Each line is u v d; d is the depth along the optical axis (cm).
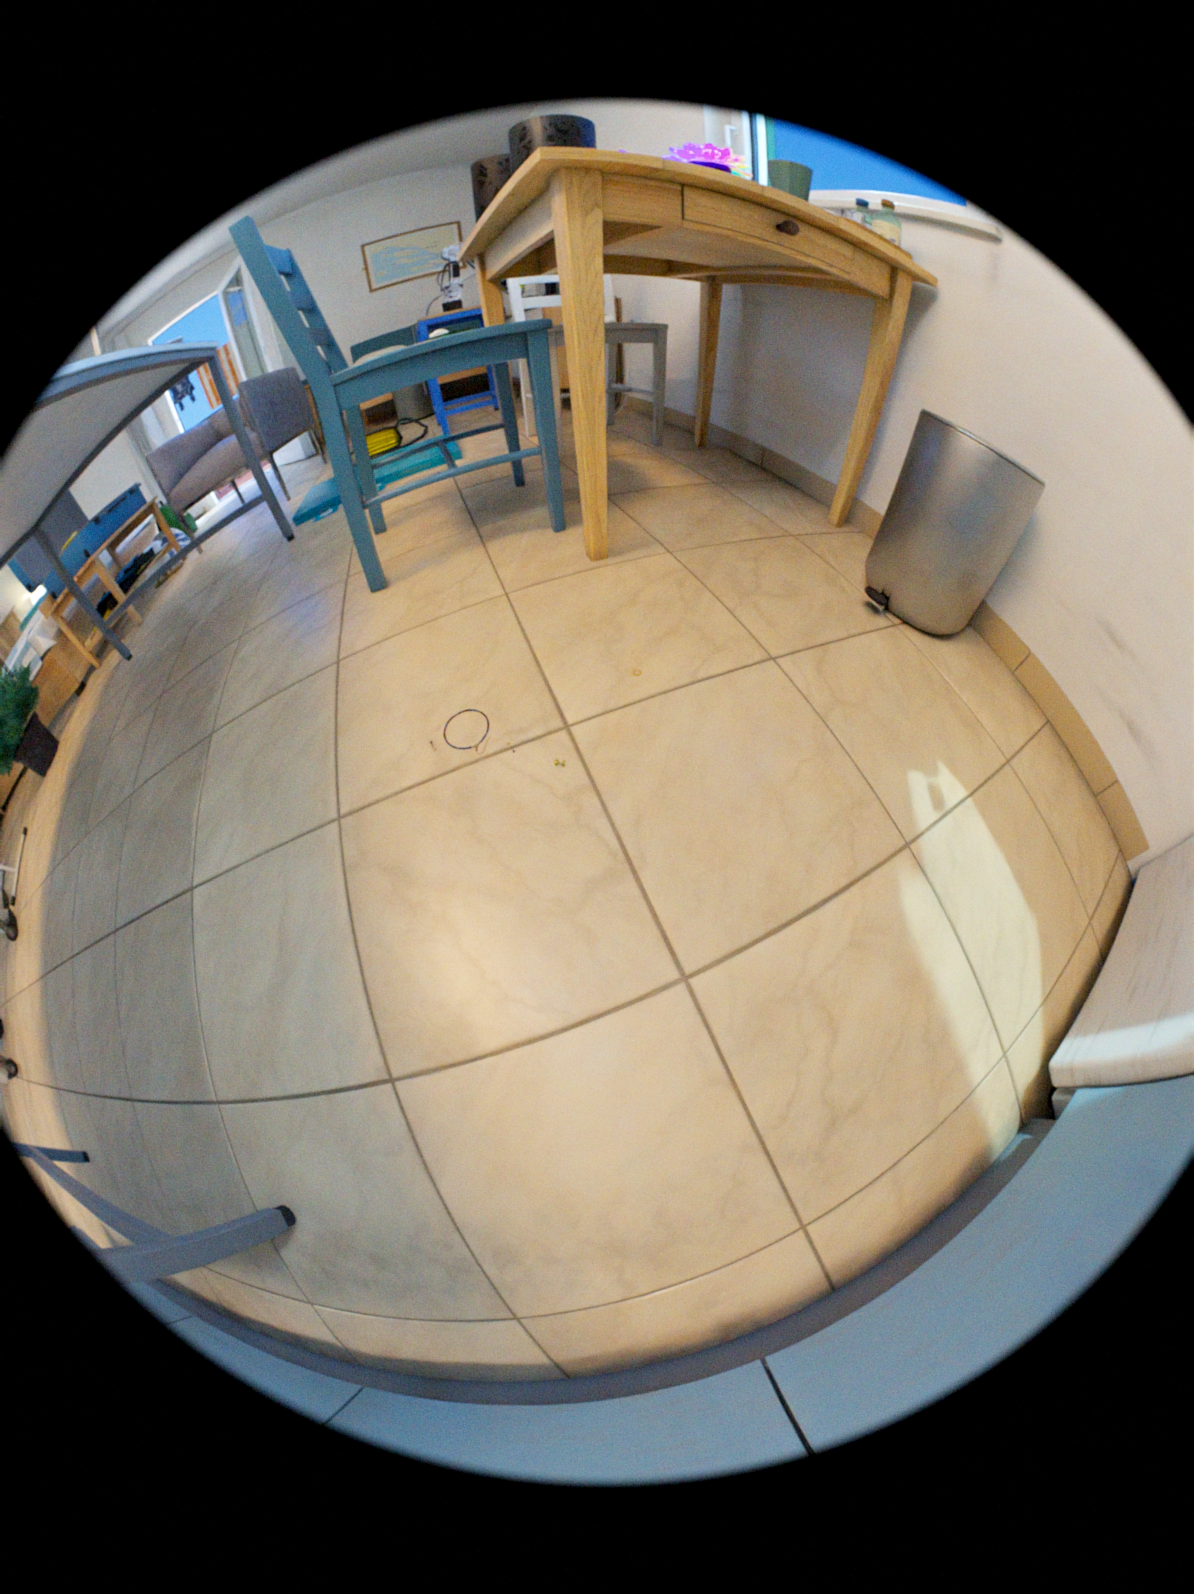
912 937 37.5
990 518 35.4
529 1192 27.4
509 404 70.7
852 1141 27.6
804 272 27.1
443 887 42.8
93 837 46.4
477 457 112.2
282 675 61.6
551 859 44.0
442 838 45.5
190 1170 20.0
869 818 44.7
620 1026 35.8
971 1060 29.2
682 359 97.0
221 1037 32.3
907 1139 26.3
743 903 41.0
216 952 37.8
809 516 82.9
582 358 36.3
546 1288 21.0
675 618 61.7
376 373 35.3
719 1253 22.8
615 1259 23.2
